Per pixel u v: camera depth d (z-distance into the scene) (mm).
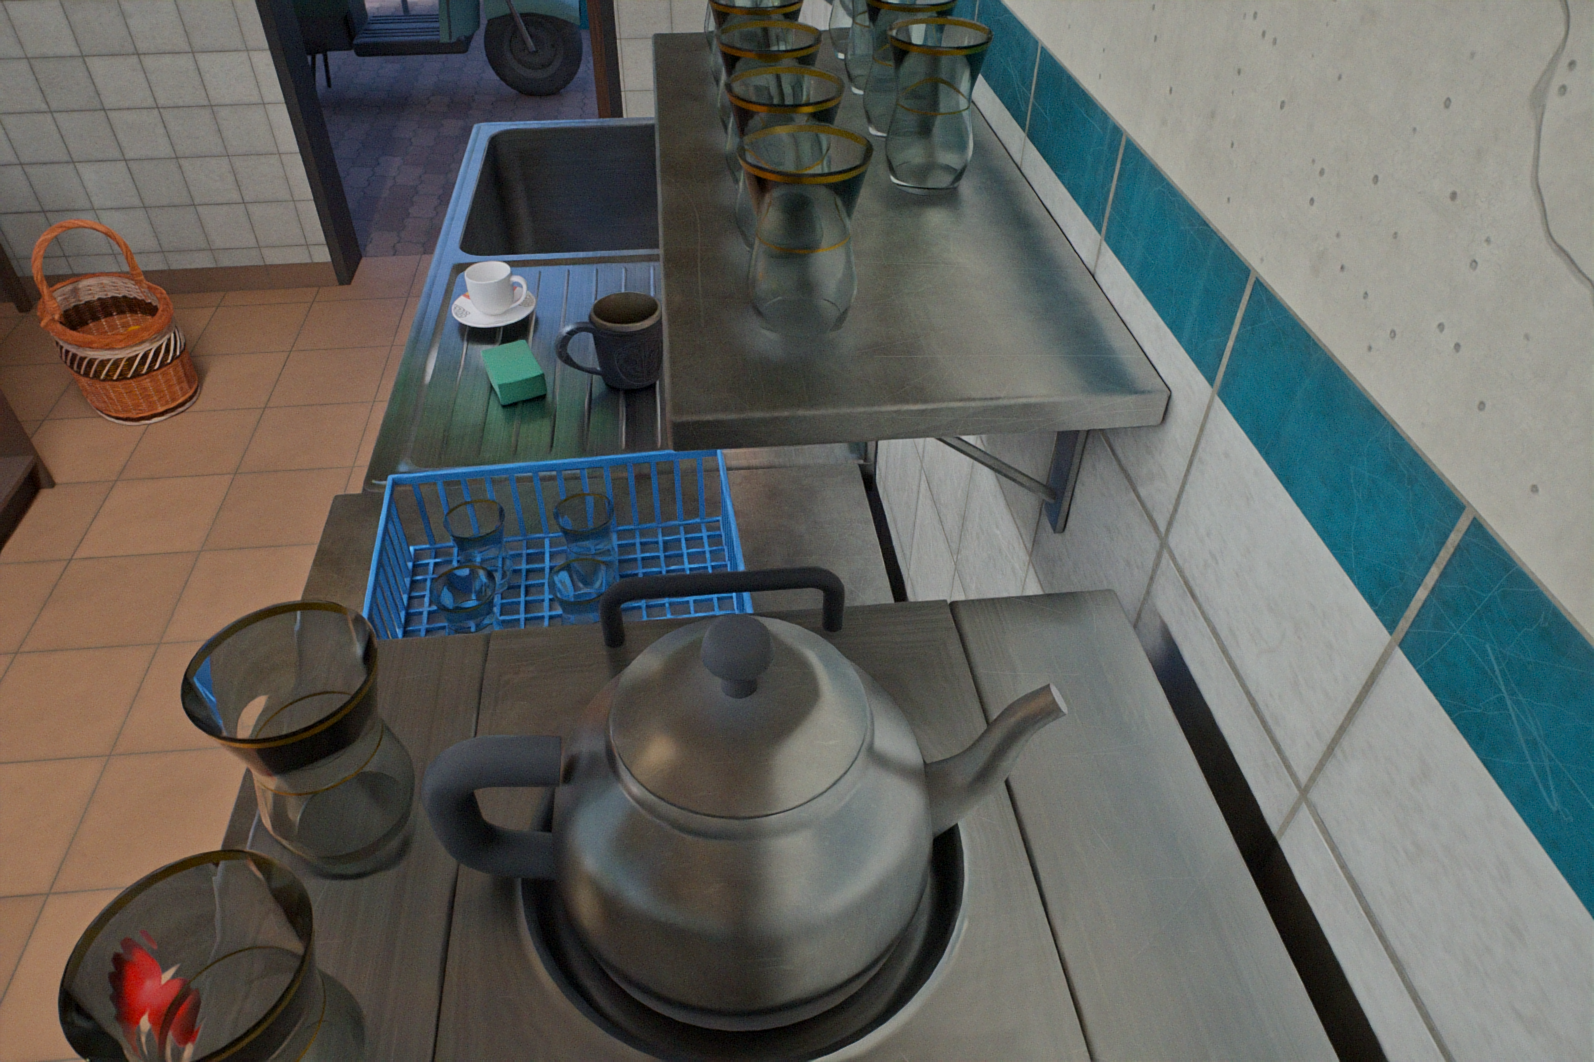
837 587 467
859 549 1181
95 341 2652
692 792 314
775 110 517
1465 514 314
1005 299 560
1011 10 692
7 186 3114
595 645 477
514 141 2127
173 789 1986
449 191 4005
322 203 3257
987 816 412
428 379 1438
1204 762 492
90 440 2806
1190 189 469
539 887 399
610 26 3005
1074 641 482
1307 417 392
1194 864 397
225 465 2730
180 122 3049
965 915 379
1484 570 307
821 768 320
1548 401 280
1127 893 388
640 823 323
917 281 574
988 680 464
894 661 472
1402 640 346
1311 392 388
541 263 1689
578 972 384
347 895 383
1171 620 518
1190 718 504
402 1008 353
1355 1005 384
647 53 3066
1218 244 448
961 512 911
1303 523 399
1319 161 373
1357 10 347
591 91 4836
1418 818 343
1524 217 284
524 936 371
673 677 338
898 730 362
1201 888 389
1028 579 739
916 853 350
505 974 362
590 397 1408
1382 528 353
